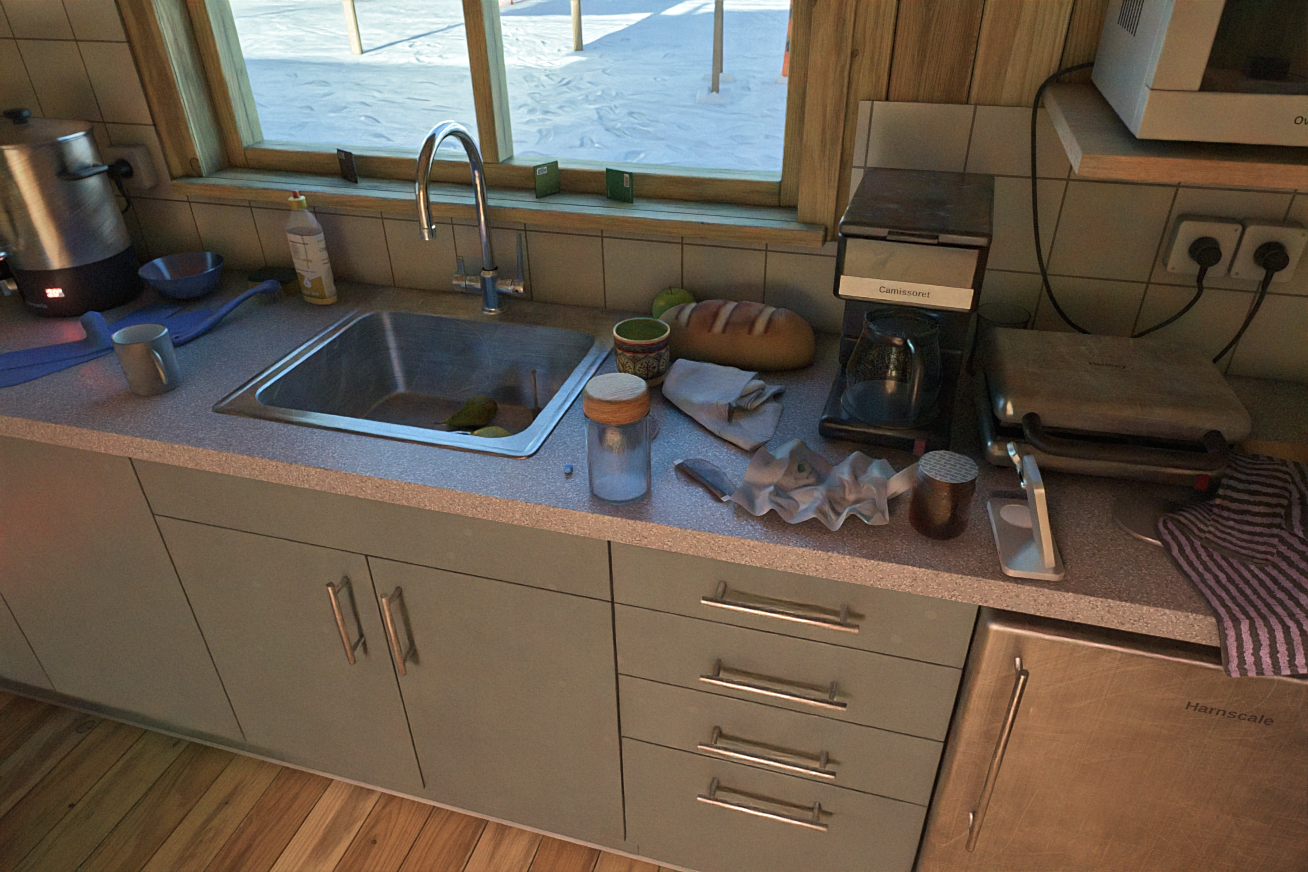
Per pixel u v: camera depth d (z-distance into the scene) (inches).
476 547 48.45
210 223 69.96
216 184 66.28
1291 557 38.14
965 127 50.82
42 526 59.39
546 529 44.03
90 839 66.99
